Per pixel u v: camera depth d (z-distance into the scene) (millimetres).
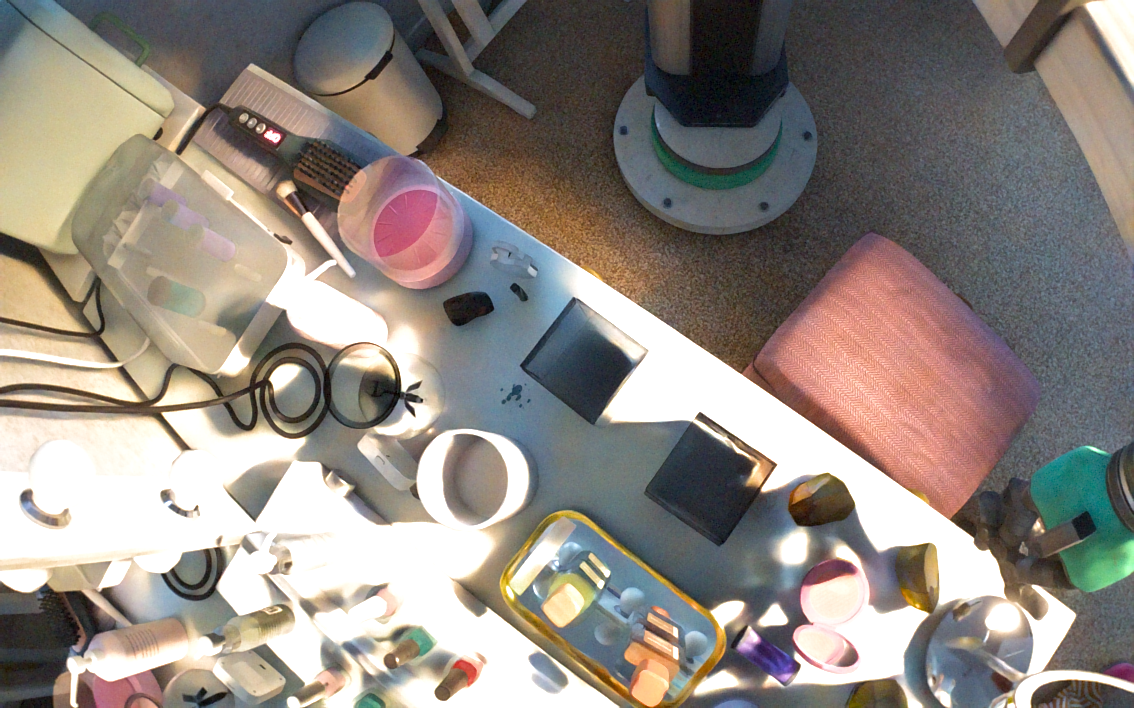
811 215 1337
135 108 664
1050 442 1151
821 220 1332
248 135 674
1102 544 285
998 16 290
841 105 1374
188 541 448
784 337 878
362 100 1249
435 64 1535
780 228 1344
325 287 519
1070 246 1216
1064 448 1141
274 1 1140
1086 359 1165
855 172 1338
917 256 1279
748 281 1334
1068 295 1198
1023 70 294
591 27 1524
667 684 414
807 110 1334
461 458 574
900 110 1347
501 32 1567
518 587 550
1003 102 1305
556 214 1437
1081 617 1060
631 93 1413
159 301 564
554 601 453
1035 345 1195
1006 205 1262
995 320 1222
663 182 1357
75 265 732
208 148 716
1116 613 1042
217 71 1132
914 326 824
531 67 1528
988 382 800
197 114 745
